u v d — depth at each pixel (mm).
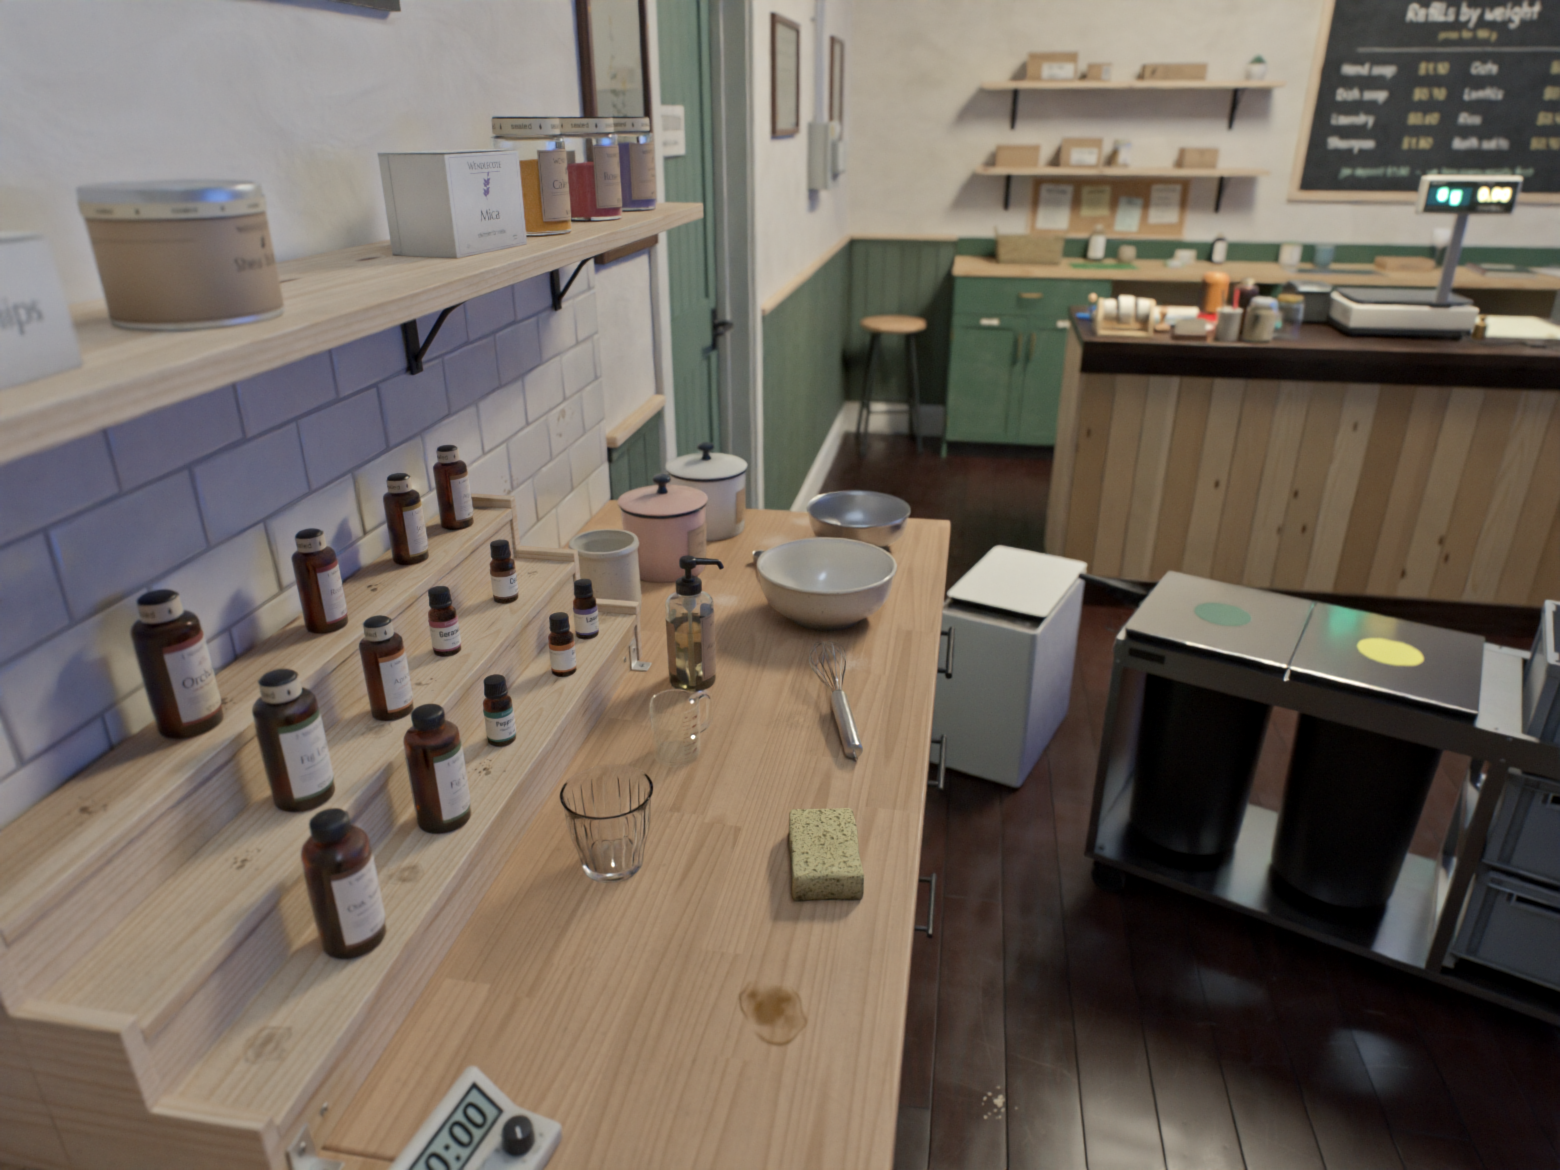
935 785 1661
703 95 2789
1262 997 2019
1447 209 3088
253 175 947
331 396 1074
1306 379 3215
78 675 785
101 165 783
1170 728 2128
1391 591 3449
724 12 2786
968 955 2121
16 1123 692
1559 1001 1875
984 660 2547
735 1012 836
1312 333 3356
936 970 2084
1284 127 4753
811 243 4150
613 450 1928
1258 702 2054
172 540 870
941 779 1669
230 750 829
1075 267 4814
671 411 2283
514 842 1020
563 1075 781
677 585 1261
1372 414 3236
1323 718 1887
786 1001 846
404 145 1189
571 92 1654
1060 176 4983
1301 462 3332
